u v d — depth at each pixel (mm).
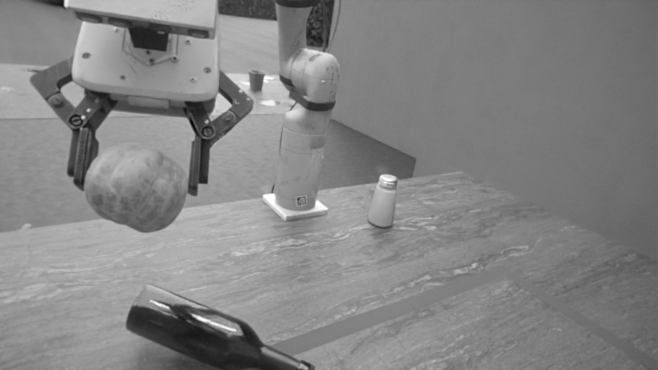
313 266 777
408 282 773
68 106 322
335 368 565
